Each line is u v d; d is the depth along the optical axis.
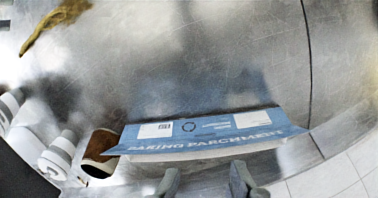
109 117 0.325
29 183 0.325
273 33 0.202
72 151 0.338
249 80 0.257
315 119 0.308
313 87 0.253
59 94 0.291
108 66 0.251
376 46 0.157
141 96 0.288
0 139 0.254
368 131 0.202
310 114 0.299
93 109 0.313
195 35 0.216
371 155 0.183
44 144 0.435
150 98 0.290
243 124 0.266
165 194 0.105
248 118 0.275
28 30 0.195
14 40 0.202
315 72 0.232
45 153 0.275
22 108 0.329
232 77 0.256
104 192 0.555
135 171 0.471
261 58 0.230
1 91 0.290
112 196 0.519
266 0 0.172
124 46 0.229
